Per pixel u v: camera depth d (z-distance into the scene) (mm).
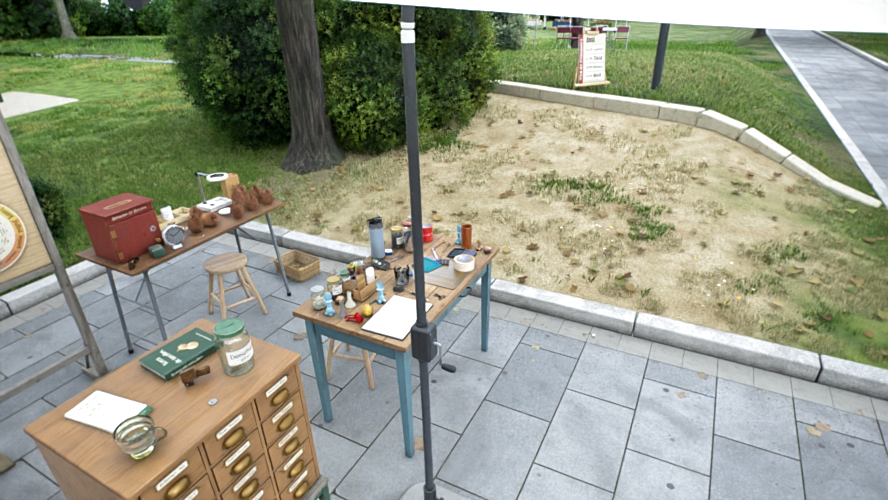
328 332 2446
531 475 2452
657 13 390
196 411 1349
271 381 1462
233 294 4029
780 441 2594
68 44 18491
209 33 6205
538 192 5080
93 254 2973
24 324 3704
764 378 3017
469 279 2675
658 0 410
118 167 6582
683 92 6991
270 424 1508
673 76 8144
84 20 45195
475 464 2518
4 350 3426
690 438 2630
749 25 407
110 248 2839
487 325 3220
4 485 2448
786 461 2483
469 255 2811
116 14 47391
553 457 2544
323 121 5990
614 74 8742
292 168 6097
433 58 6420
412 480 2442
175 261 4564
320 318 2378
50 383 3116
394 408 2874
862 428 2653
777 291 3541
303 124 5943
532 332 3492
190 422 1314
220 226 3303
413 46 1239
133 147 7328
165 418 1328
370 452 2598
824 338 3097
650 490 2360
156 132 7869
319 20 6086
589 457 2539
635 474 2442
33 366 3267
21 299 3845
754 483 2377
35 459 2589
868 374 2854
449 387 3020
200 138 7562
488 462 2527
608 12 374
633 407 2838
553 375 3094
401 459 2555
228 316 3749
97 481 1165
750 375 3045
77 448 1241
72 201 5626
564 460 2526
